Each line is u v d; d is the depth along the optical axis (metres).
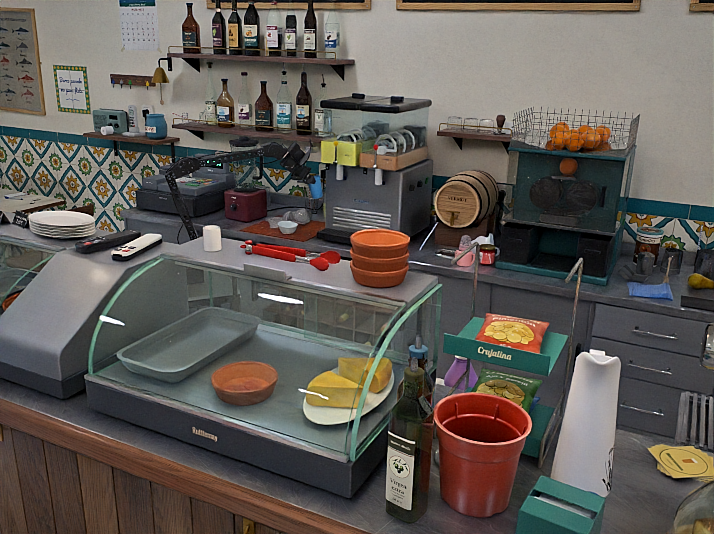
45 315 1.506
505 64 3.155
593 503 1.016
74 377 1.467
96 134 4.186
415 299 1.320
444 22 3.227
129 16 4.058
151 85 4.114
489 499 1.127
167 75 4.055
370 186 3.142
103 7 4.129
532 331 1.311
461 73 3.259
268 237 3.302
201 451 1.307
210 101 3.814
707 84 2.812
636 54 2.899
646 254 2.858
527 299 2.839
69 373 1.453
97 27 4.194
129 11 4.047
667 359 2.608
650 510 1.172
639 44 2.883
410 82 3.386
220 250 1.560
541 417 1.402
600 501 1.020
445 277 2.963
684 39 2.804
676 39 2.817
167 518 1.526
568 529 0.962
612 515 1.157
